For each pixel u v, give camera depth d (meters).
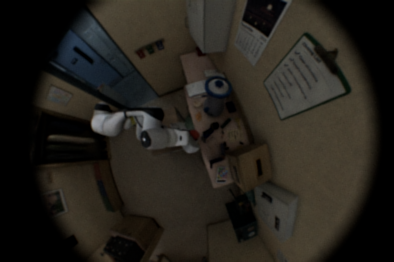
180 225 1.309
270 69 0.271
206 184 1.481
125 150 1.540
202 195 1.447
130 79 1.825
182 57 0.895
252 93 0.497
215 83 0.422
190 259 1.021
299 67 0.137
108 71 1.235
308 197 0.164
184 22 0.442
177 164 1.528
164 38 0.566
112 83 1.686
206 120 0.752
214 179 0.687
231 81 0.702
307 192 0.176
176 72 1.226
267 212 0.386
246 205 0.955
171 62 0.982
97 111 0.239
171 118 0.907
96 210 0.614
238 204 1.020
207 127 0.744
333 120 0.085
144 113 0.328
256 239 0.604
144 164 1.512
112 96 1.189
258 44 0.238
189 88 0.780
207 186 1.475
